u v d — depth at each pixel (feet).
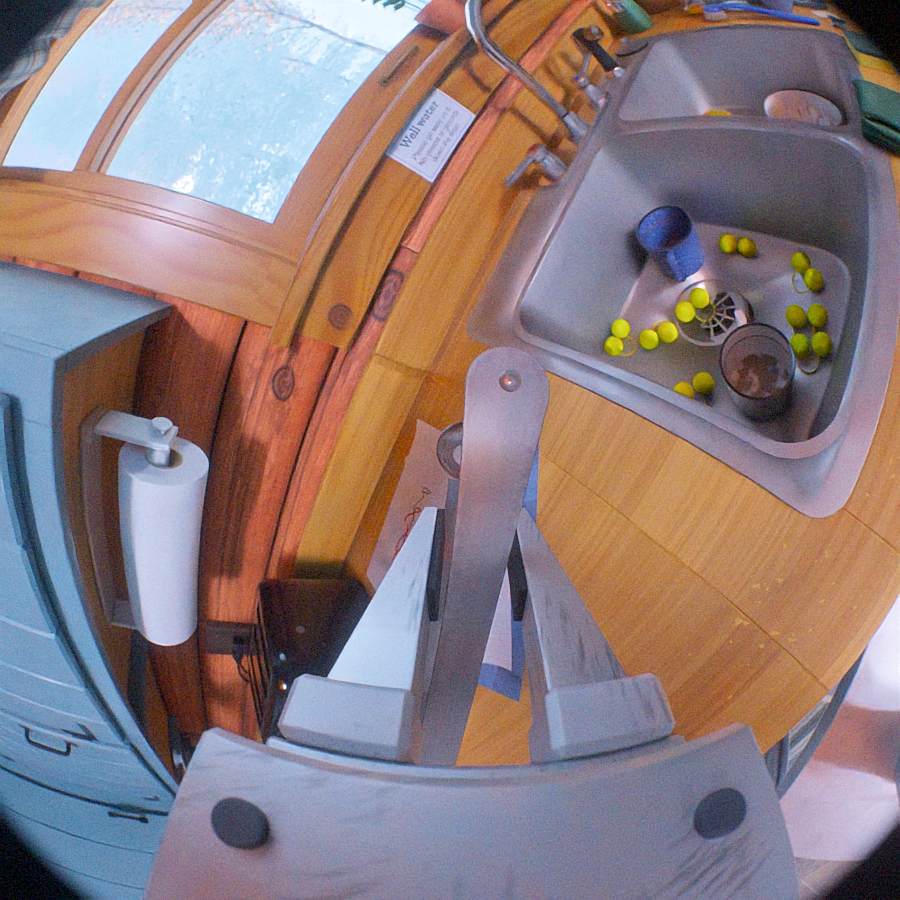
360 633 0.182
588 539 0.917
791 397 0.892
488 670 1.059
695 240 1.128
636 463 0.854
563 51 1.070
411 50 0.935
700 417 0.720
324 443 1.831
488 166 1.380
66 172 0.522
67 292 0.576
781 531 0.512
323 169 1.238
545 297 1.374
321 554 2.040
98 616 0.791
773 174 0.628
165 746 1.539
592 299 1.485
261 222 1.238
